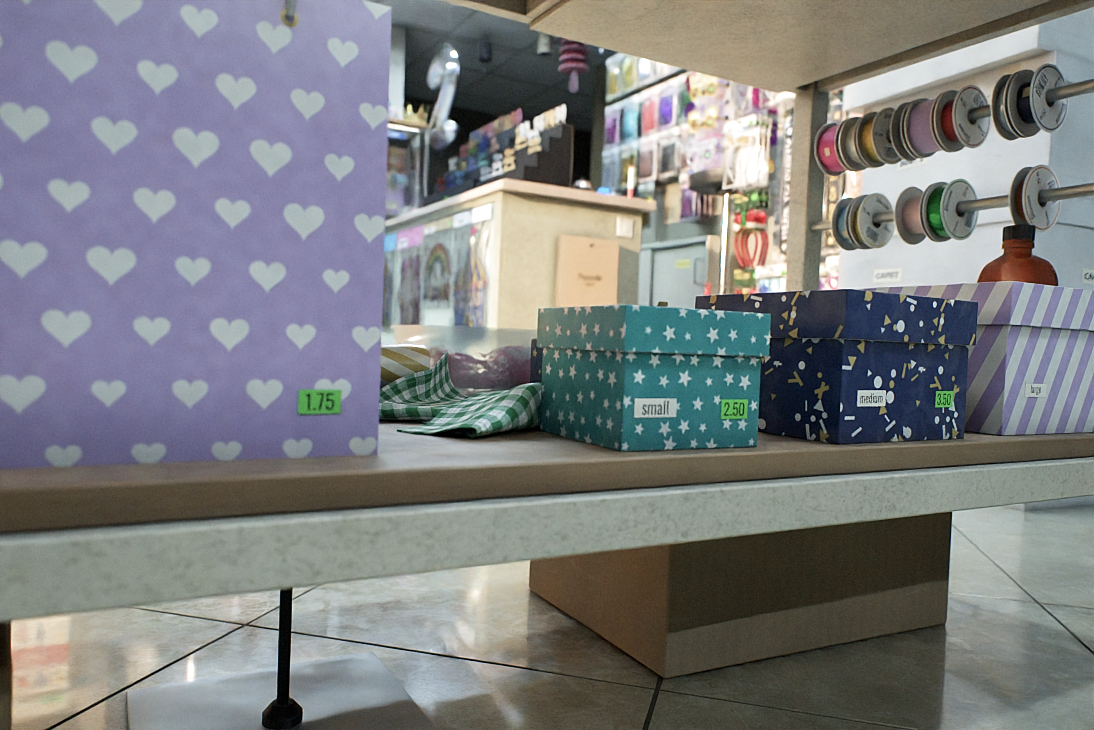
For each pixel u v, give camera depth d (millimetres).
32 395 334
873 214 1202
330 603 939
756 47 1104
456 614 919
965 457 582
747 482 474
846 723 687
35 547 290
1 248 327
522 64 6219
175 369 360
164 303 357
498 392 597
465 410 550
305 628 857
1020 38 1690
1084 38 1718
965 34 1077
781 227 2613
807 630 844
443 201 3304
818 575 846
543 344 535
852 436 538
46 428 337
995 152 1785
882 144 1181
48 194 334
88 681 711
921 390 575
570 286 2969
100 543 300
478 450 438
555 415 525
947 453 571
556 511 399
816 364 549
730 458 468
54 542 293
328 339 394
